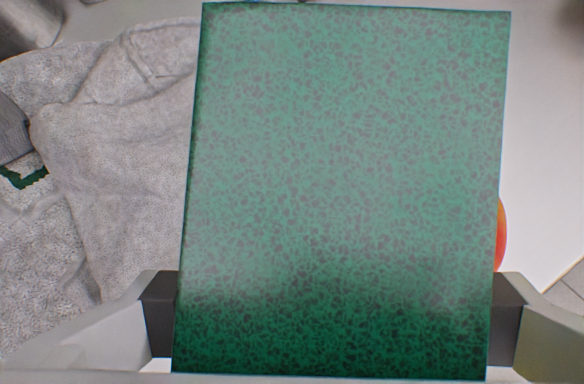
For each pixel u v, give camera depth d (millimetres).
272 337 85
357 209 84
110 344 88
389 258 83
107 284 256
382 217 83
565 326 78
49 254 281
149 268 259
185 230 88
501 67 82
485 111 82
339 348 84
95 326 85
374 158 84
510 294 90
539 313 83
